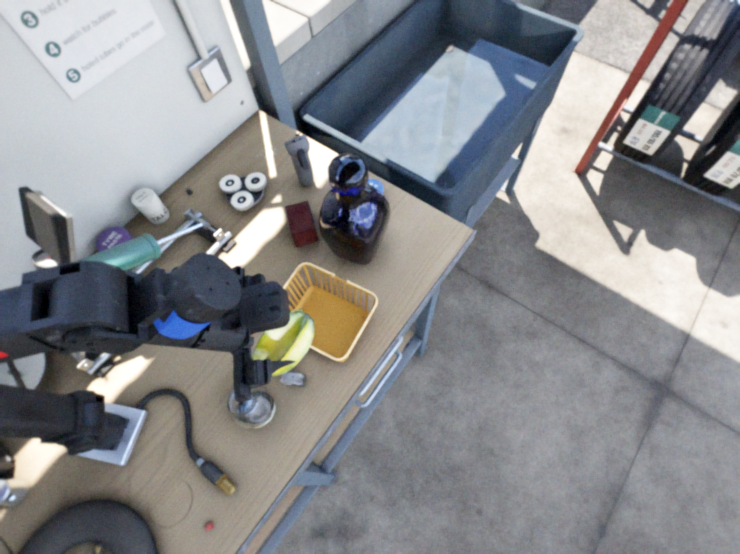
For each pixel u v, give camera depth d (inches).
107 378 31.15
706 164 65.01
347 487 59.36
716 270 72.79
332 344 31.76
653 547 55.40
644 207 78.77
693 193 79.89
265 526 50.10
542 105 57.17
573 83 93.56
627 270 73.16
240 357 19.96
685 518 56.75
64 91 27.68
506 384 65.11
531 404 63.72
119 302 14.98
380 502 58.44
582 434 61.69
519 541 56.05
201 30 33.29
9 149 26.86
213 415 29.81
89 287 14.38
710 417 62.34
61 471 28.43
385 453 61.19
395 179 46.37
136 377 31.13
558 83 58.29
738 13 58.33
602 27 101.78
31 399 21.59
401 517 57.59
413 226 36.34
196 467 28.35
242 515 27.04
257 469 28.20
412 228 36.26
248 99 41.06
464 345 67.99
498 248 75.68
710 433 61.34
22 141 27.22
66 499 27.67
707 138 75.30
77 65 27.42
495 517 57.33
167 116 34.83
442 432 62.27
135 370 31.36
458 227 36.19
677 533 56.02
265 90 40.99
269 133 41.47
